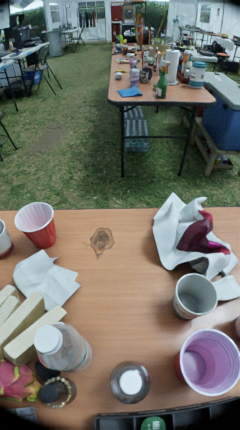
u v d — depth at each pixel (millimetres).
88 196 1734
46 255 484
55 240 553
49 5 5996
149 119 2711
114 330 404
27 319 366
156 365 358
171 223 483
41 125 2698
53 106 3169
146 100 1271
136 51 2628
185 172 1942
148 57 2032
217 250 480
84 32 8415
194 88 1459
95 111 2973
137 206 1620
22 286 443
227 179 1866
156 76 1688
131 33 5021
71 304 441
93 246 543
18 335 349
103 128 2588
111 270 496
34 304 384
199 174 1919
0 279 479
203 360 359
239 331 357
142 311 429
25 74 4126
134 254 525
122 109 1441
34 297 398
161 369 353
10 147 2302
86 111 2955
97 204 1668
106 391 329
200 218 517
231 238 552
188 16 7866
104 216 614
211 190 1765
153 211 625
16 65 4308
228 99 1445
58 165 2035
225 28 5746
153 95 1338
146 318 419
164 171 1957
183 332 397
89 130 2557
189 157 2116
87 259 517
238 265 496
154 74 1736
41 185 1842
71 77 4399
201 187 1793
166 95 1339
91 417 298
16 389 281
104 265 505
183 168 1986
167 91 1399
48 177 1920
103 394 326
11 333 333
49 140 2405
